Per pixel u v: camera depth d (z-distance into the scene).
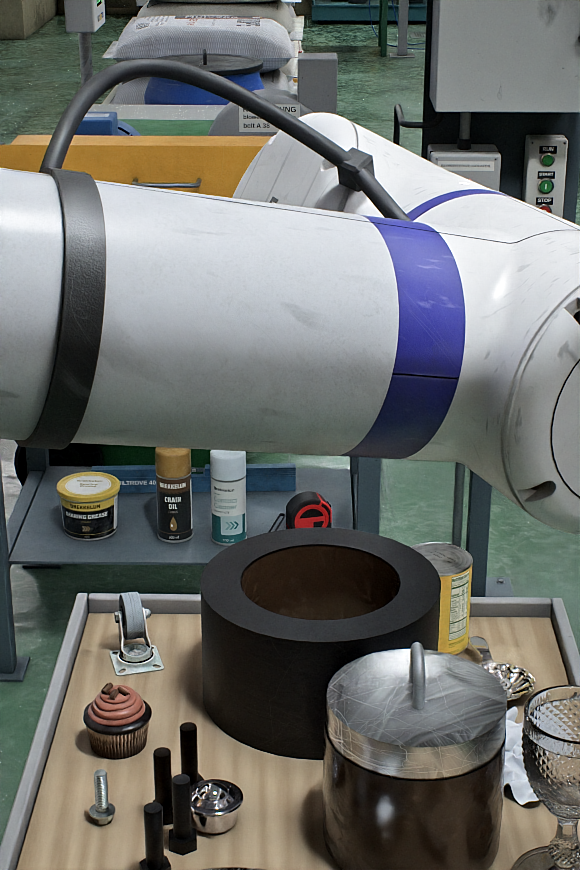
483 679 1.279
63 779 1.399
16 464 3.355
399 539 3.243
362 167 0.596
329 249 0.490
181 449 2.691
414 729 1.208
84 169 2.350
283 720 1.418
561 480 0.507
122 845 1.310
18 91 8.420
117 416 0.468
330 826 1.275
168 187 2.323
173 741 1.456
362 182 0.593
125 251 0.454
